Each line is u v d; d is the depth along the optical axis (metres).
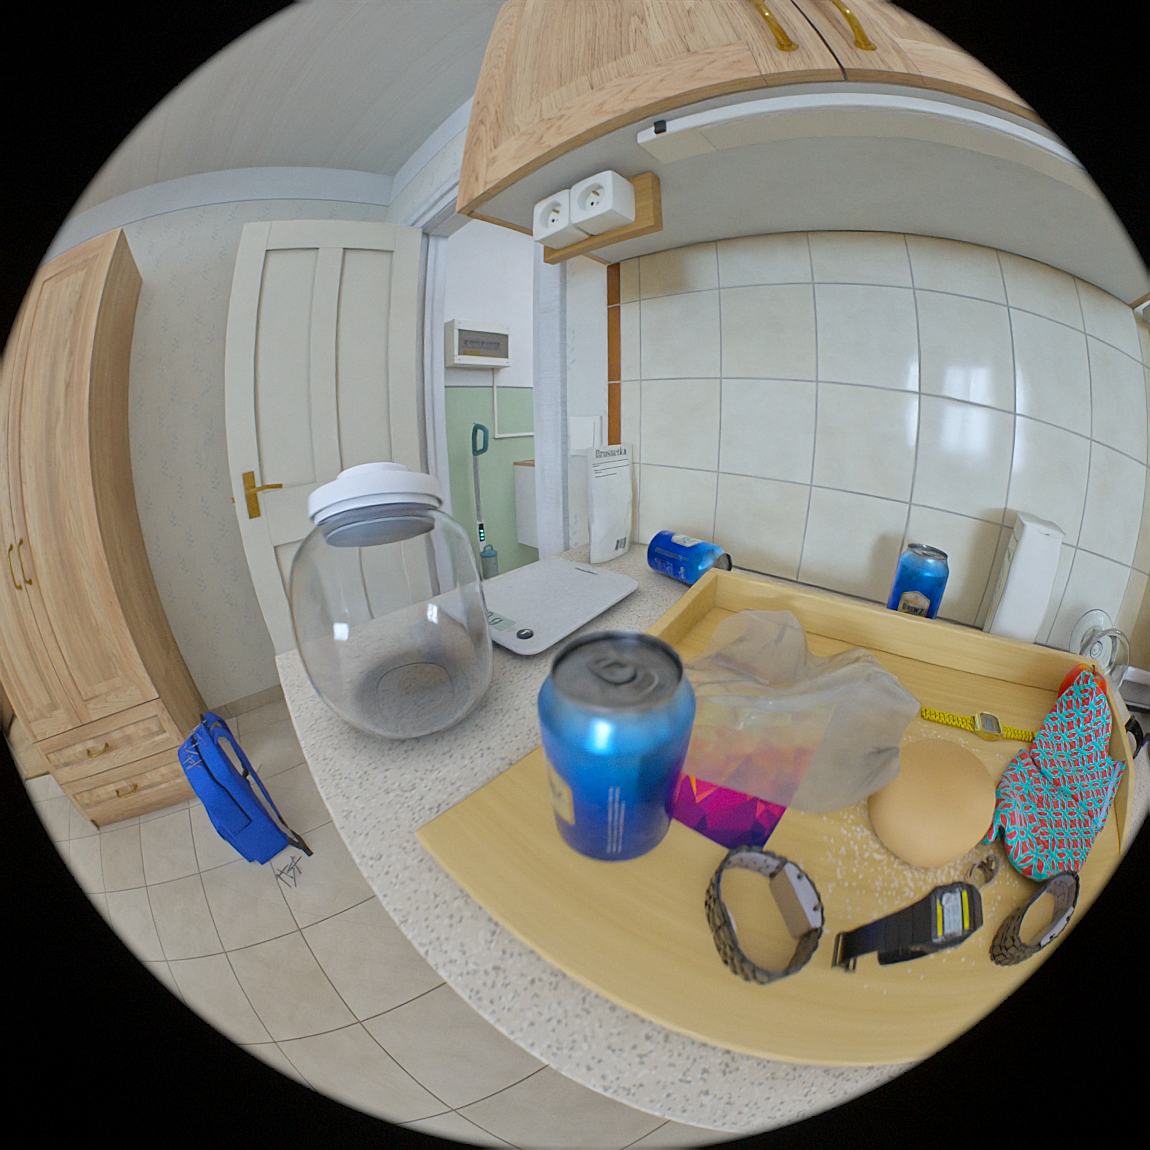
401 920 0.115
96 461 0.383
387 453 1.230
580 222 0.334
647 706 0.122
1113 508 0.147
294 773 0.962
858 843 0.137
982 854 0.083
